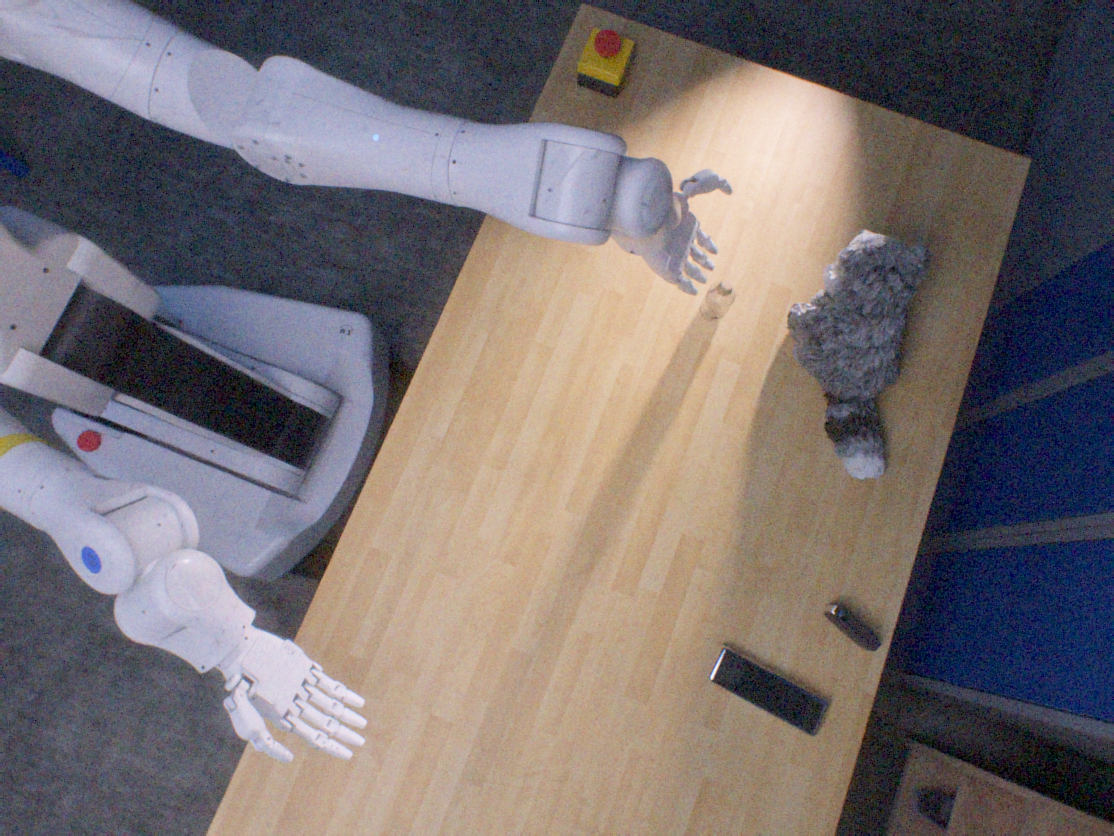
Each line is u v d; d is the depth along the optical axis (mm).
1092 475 1203
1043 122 1929
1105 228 1447
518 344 1122
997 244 1162
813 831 988
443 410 1100
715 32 2073
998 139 2014
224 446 1372
